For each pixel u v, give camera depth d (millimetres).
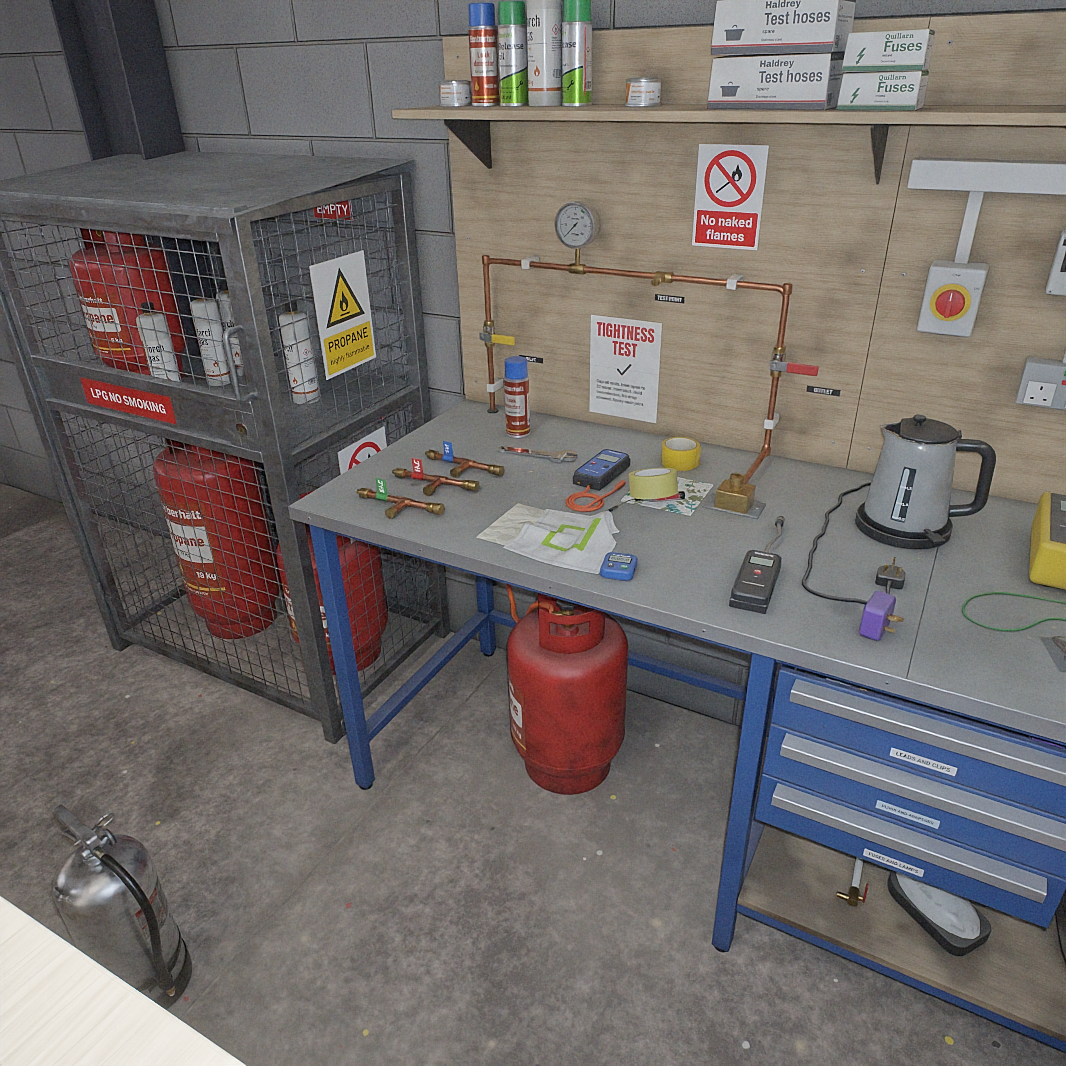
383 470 1985
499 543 1673
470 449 2080
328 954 1871
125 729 2523
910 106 1400
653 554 1623
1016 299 1615
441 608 2816
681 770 2326
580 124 1875
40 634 2958
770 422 1913
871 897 1740
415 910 1962
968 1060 1644
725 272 1865
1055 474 1721
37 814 2243
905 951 1635
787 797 1505
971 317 1605
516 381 2059
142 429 2220
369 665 2760
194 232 1797
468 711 2556
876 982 1785
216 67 2319
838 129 1633
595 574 1566
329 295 2021
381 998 1780
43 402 2399
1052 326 1606
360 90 2132
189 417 2120
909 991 1766
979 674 1291
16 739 2496
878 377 1806
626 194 1895
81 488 2550
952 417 1769
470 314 2250
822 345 1834
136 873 1617
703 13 1676
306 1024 1736
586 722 2089
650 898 1976
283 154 2341
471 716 2537
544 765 2176
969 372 1714
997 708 1231
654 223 1894
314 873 2059
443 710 2563
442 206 2167
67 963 197
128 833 2180
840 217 1701
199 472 2564
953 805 1331
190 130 2467
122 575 3289
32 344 2319
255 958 1867
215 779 2337
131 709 2601
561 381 2204
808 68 1459
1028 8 1432
